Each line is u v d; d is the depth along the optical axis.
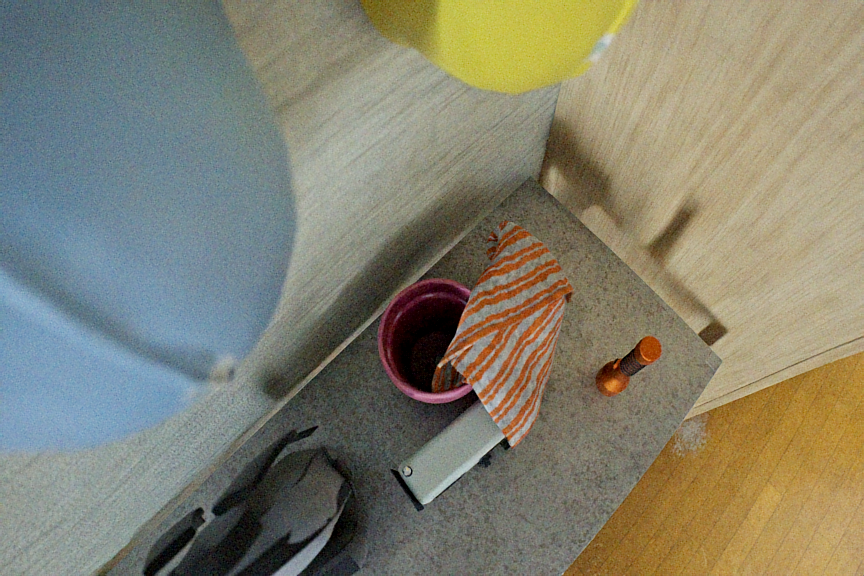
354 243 0.534
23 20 0.096
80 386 0.133
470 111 0.527
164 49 0.125
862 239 0.416
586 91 0.622
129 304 0.130
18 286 0.100
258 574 0.354
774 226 0.499
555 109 0.706
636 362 0.528
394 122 0.438
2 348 0.106
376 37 0.345
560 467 0.612
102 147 0.108
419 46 0.299
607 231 0.793
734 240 0.566
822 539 1.318
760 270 0.557
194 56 0.137
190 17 0.144
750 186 0.496
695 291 0.695
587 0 0.227
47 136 0.098
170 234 0.131
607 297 0.701
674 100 0.512
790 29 0.358
